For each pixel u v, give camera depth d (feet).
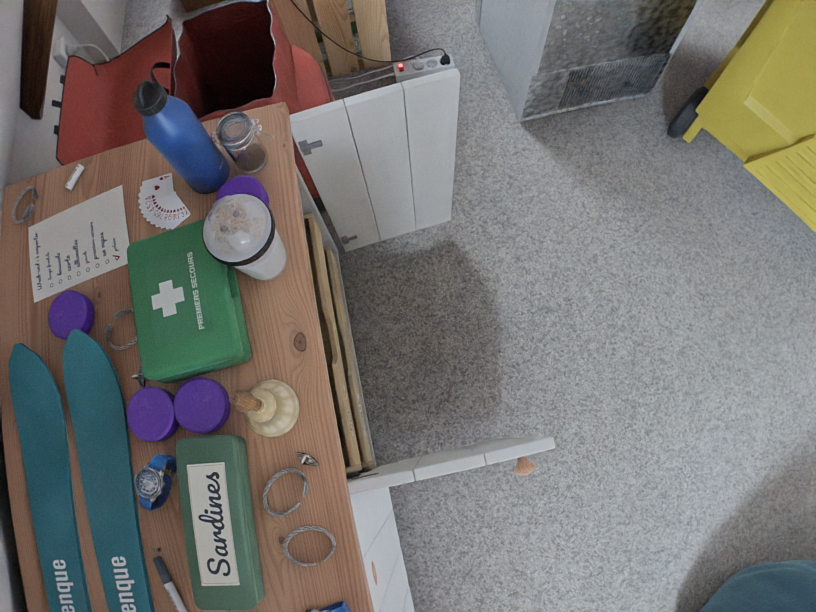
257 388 2.514
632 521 4.716
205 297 2.426
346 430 3.722
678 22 4.411
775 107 4.150
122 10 6.109
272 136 2.699
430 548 4.704
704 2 6.069
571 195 5.441
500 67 5.592
